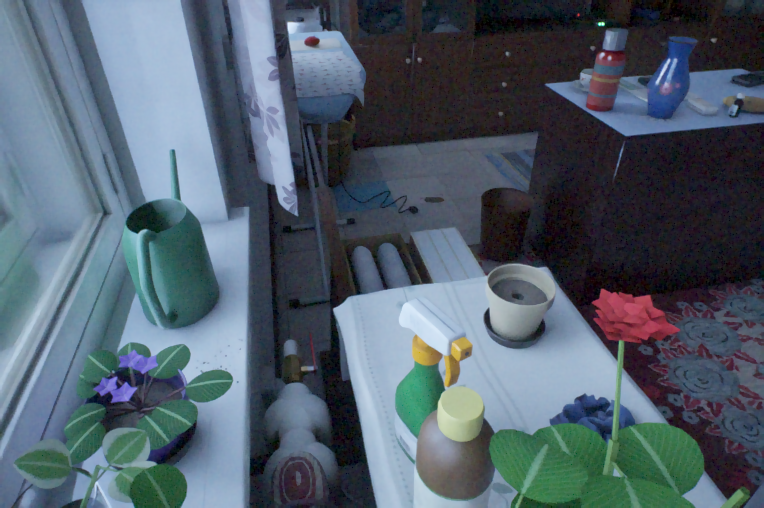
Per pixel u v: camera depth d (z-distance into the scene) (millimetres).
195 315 733
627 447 356
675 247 1879
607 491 292
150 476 371
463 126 3241
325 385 1654
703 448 1448
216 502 518
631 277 1923
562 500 311
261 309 1432
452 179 2863
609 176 1664
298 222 2504
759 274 2068
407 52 2907
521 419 658
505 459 334
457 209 2587
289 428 747
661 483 339
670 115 1657
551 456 340
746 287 2036
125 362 526
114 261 794
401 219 2514
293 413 762
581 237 1875
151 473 373
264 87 805
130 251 667
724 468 1396
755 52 3361
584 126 1767
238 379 651
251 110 936
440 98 3104
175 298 701
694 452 353
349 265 1431
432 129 3210
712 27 3197
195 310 730
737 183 1759
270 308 1781
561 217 1998
